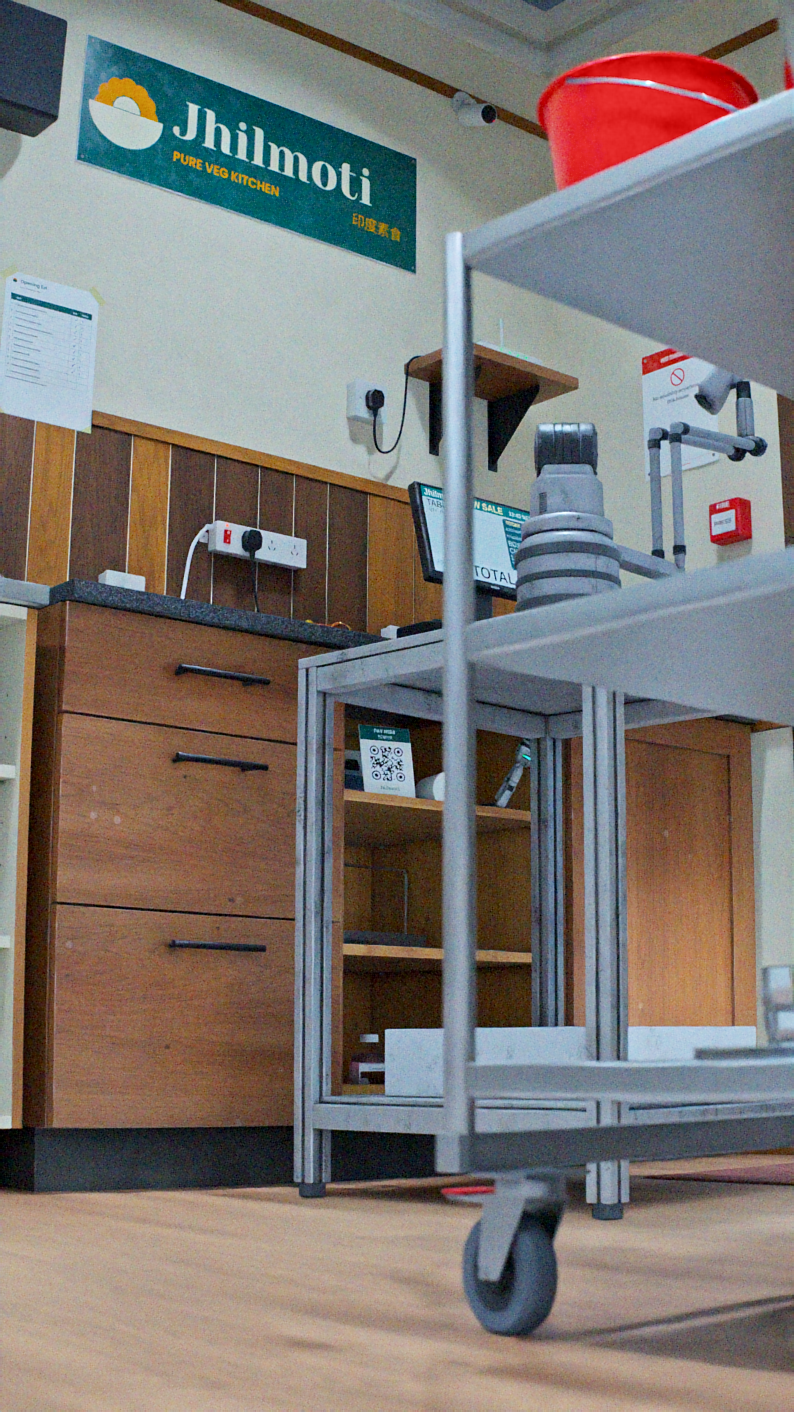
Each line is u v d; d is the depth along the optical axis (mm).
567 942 3300
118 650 2741
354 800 3043
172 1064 2692
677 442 2990
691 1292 1541
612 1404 1042
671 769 3548
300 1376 1140
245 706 2884
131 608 2752
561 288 1488
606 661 1379
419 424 4055
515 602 4167
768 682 1456
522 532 2817
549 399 4197
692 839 3559
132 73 3655
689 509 3985
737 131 1235
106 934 2652
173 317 3645
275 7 3956
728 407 3932
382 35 4170
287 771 2920
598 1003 2297
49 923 2613
